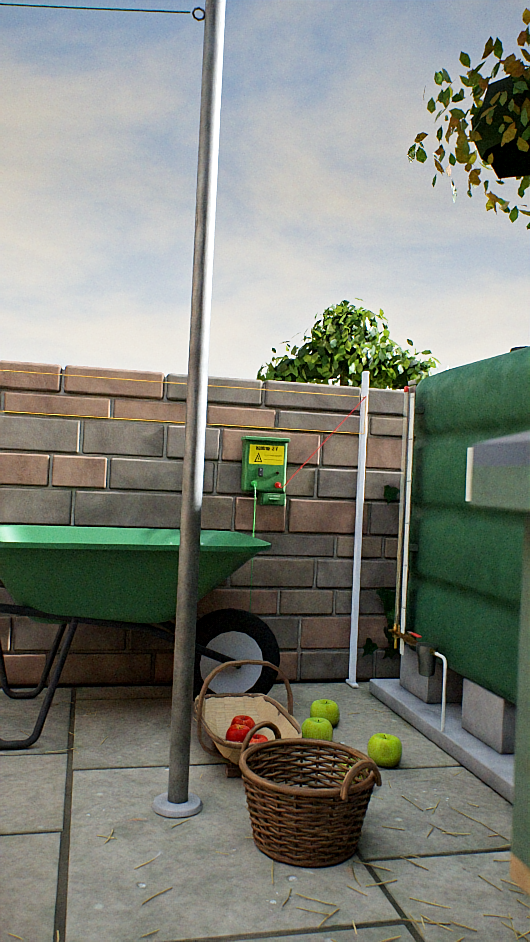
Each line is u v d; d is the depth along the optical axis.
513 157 10.590
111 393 2.677
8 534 2.482
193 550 1.711
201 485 1.725
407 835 1.633
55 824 1.609
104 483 2.670
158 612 2.158
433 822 1.702
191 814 1.678
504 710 2.014
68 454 2.651
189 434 1.715
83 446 2.660
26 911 1.289
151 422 2.719
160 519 2.714
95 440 2.668
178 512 2.729
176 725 1.703
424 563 2.469
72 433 2.647
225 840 1.574
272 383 2.812
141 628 2.175
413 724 2.357
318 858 1.475
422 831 1.655
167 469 2.722
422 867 1.493
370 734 2.279
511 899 1.396
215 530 2.770
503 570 2.004
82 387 2.653
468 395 2.236
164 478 2.720
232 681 2.383
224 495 2.779
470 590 2.211
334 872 1.465
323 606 2.853
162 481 2.718
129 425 2.696
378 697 2.640
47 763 1.940
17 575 2.021
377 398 2.908
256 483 2.700
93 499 2.660
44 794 1.755
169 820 1.653
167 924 1.270
